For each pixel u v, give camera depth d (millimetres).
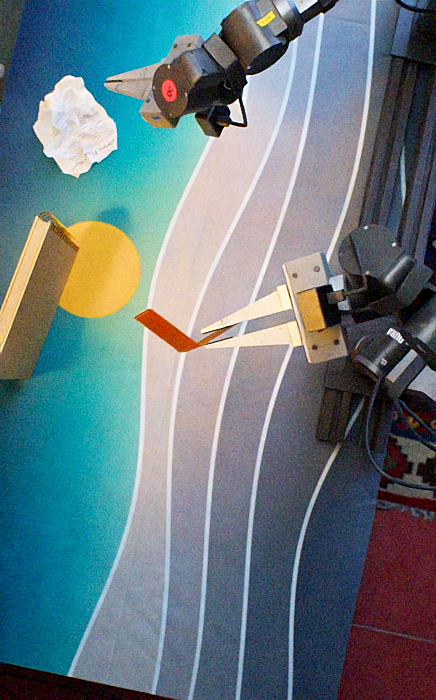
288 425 1146
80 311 1153
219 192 1159
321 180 1160
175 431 1146
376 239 680
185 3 1170
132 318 1152
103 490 1143
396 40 1121
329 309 696
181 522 1141
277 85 1165
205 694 1132
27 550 1140
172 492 1143
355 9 1169
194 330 1152
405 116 1122
